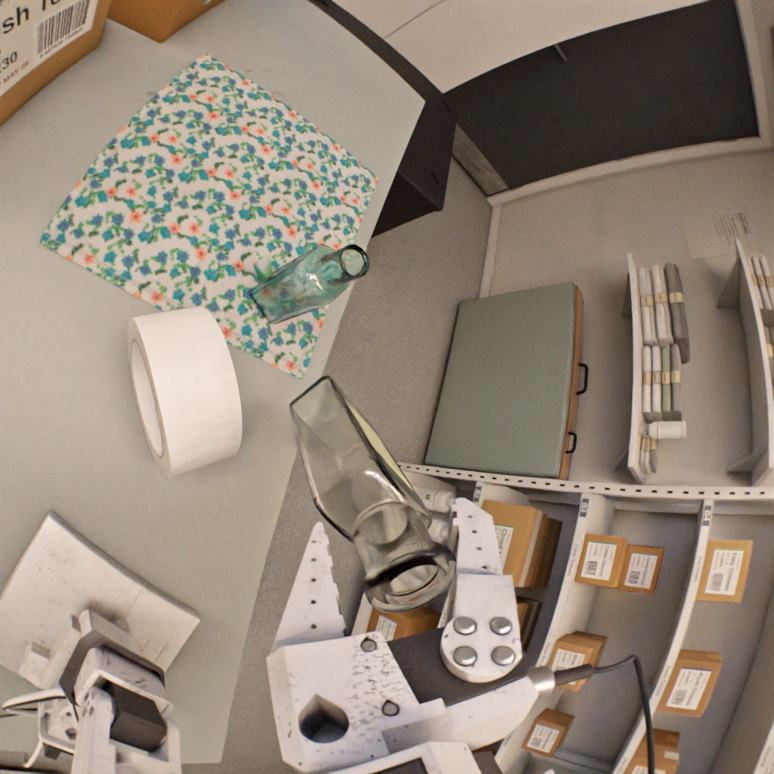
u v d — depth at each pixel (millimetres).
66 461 212
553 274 1932
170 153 264
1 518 165
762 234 1029
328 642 85
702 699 461
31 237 187
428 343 1905
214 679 268
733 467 914
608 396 1479
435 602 1654
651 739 52
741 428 979
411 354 1815
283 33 337
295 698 68
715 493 708
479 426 1676
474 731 63
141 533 249
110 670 122
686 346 1094
